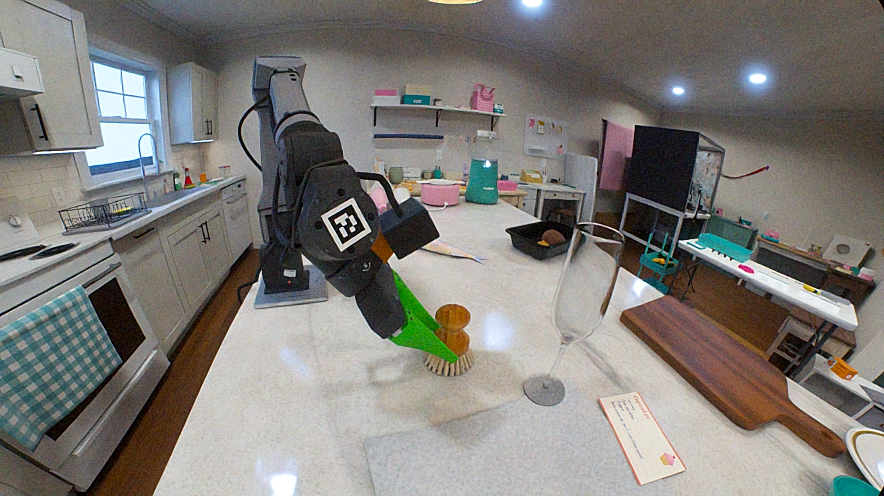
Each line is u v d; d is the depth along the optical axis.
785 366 0.993
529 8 1.709
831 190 1.324
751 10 0.746
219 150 2.287
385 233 0.245
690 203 2.467
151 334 0.930
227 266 2.088
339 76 2.390
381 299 0.244
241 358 0.309
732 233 2.425
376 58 2.408
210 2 1.200
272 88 0.279
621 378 0.301
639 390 0.273
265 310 0.424
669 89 2.608
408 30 2.347
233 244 2.241
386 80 2.542
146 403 0.808
